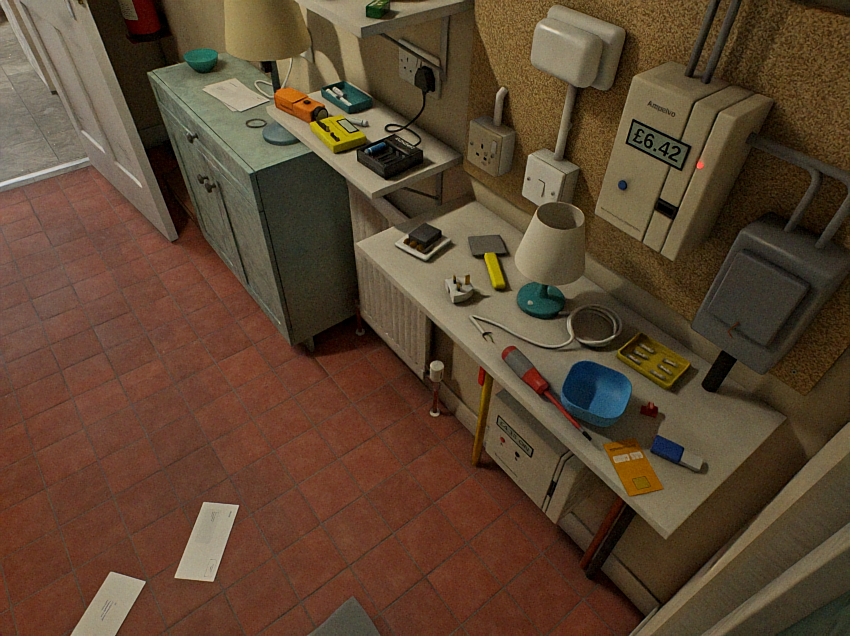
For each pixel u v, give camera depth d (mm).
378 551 1606
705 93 698
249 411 1930
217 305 2283
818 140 672
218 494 1720
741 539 684
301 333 2018
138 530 1641
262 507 1694
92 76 2167
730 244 820
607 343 988
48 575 1553
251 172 1516
